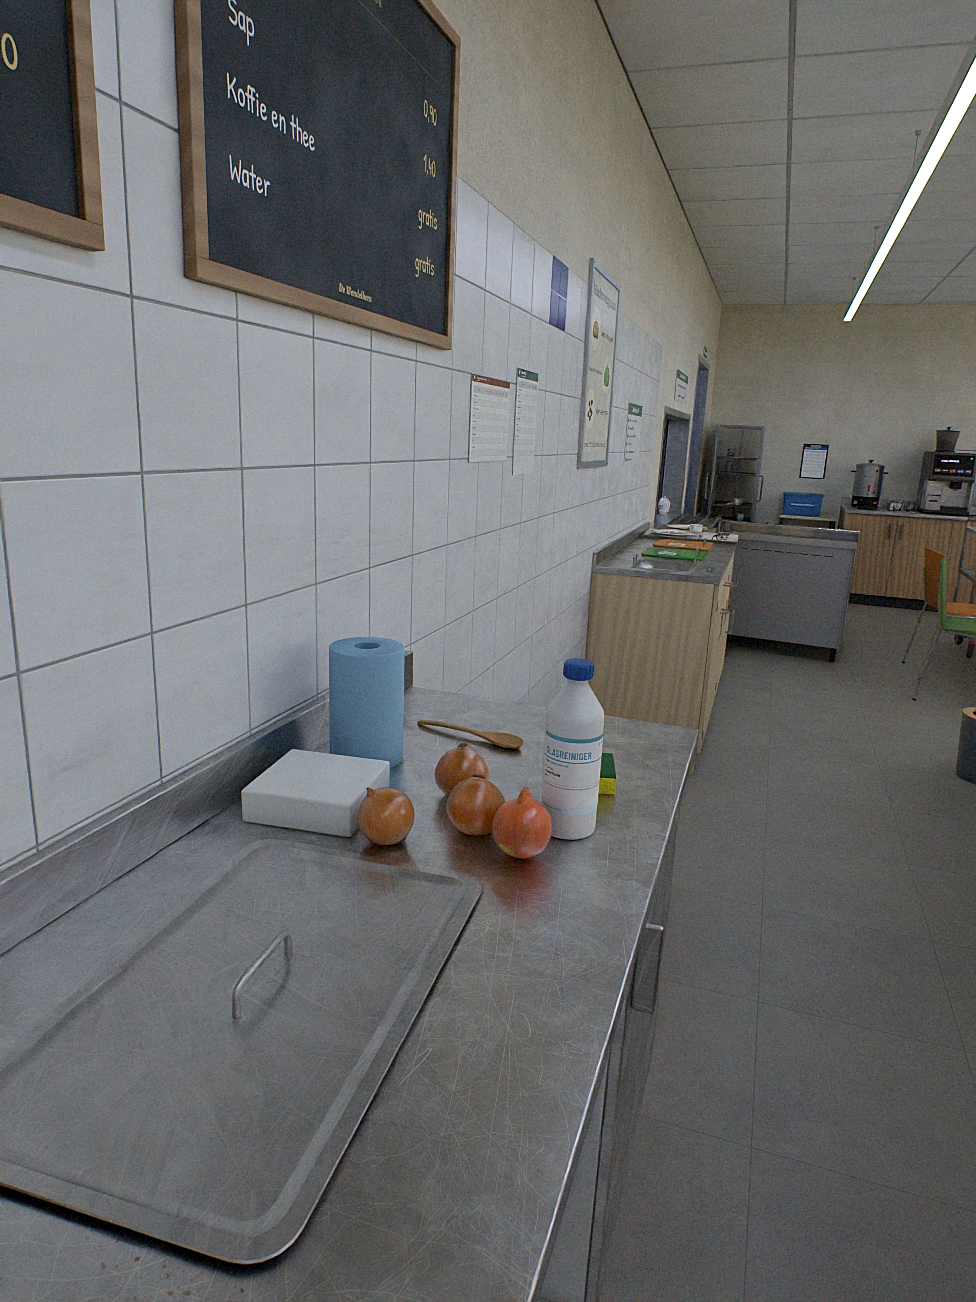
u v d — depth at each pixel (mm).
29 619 858
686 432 6602
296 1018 772
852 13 2566
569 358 2813
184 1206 580
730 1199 1607
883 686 5162
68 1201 574
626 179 3329
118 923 911
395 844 1113
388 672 1311
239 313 1121
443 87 1602
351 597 1530
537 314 2406
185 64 947
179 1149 626
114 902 951
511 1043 758
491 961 875
